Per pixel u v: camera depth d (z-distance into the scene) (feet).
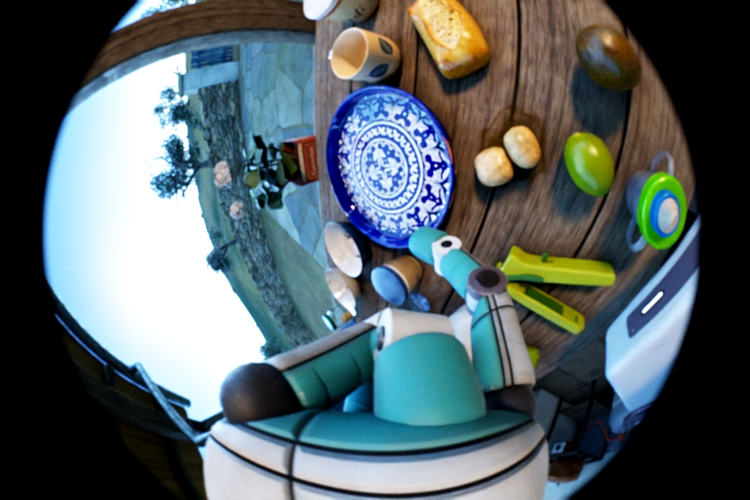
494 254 0.905
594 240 0.483
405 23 0.639
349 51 0.787
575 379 2.243
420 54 0.704
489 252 0.924
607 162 0.278
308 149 1.843
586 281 0.478
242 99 10.742
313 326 21.435
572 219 0.549
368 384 0.167
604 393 1.385
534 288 0.769
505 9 0.315
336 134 1.298
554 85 0.388
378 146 1.123
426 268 1.305
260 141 1.476
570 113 0.396
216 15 0.532
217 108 10.396
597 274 0.434
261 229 18.707
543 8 0.196
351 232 1.491
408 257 1.348
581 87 0.304
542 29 0.273
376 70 0.740
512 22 0.340
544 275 0.634
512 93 0.536
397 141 1.014
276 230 14.689
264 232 19.129
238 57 9.115
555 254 0.652
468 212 0.934
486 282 0.192
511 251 0.767
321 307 14.114
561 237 0.610
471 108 0.695
